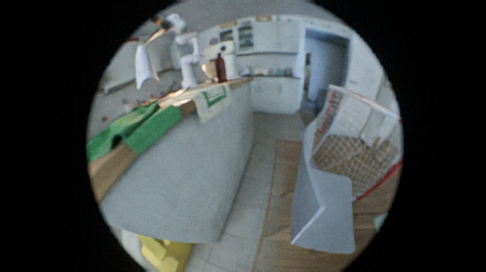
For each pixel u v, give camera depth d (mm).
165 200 219
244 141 999
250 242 573
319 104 1880
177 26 252
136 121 131
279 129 1761
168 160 238
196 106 284
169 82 1889
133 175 136
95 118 516
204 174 421
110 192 78
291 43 1278
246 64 2093
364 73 663
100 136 102
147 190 167
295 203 266
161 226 186
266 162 1214
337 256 307
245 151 1084
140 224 126
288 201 812
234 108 658
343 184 407
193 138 336
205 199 432
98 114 556
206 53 626
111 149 94
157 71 1265
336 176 455
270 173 1086
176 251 361
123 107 995
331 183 444
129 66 711
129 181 124
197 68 2385
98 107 529
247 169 1159
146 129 141
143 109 218
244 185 1001
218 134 507
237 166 875
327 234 256
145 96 1400
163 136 216
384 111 270
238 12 1017
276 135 1626
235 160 807
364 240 282
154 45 929
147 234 134
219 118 494
